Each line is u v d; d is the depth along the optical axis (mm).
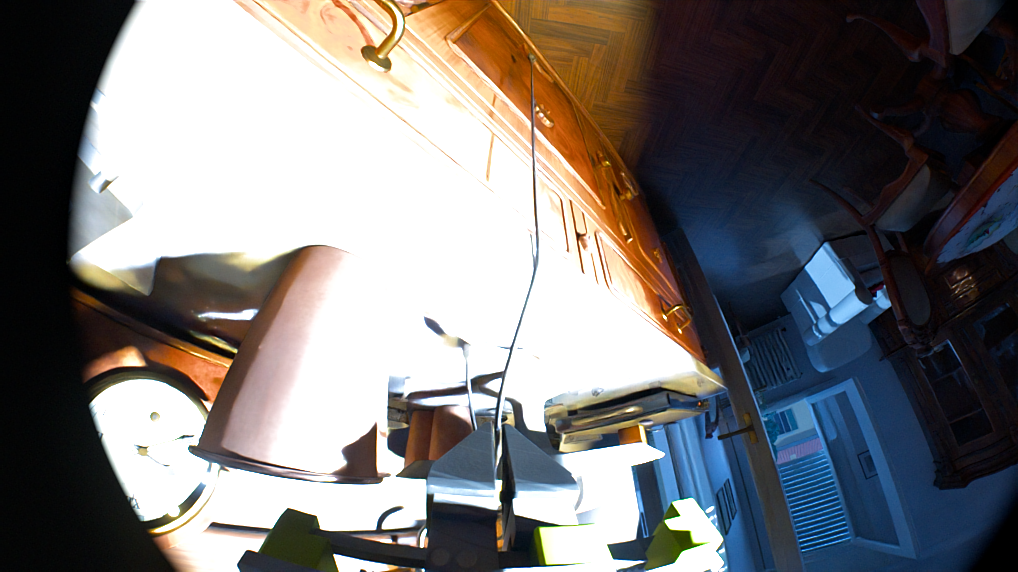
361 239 129
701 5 720
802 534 1985
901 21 660
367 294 131
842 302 1755
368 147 98
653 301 500
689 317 569
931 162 737
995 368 1200
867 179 1410
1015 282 1257
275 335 87
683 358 395
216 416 60
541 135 391
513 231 167
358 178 103
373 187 108
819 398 2327
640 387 469
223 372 198
